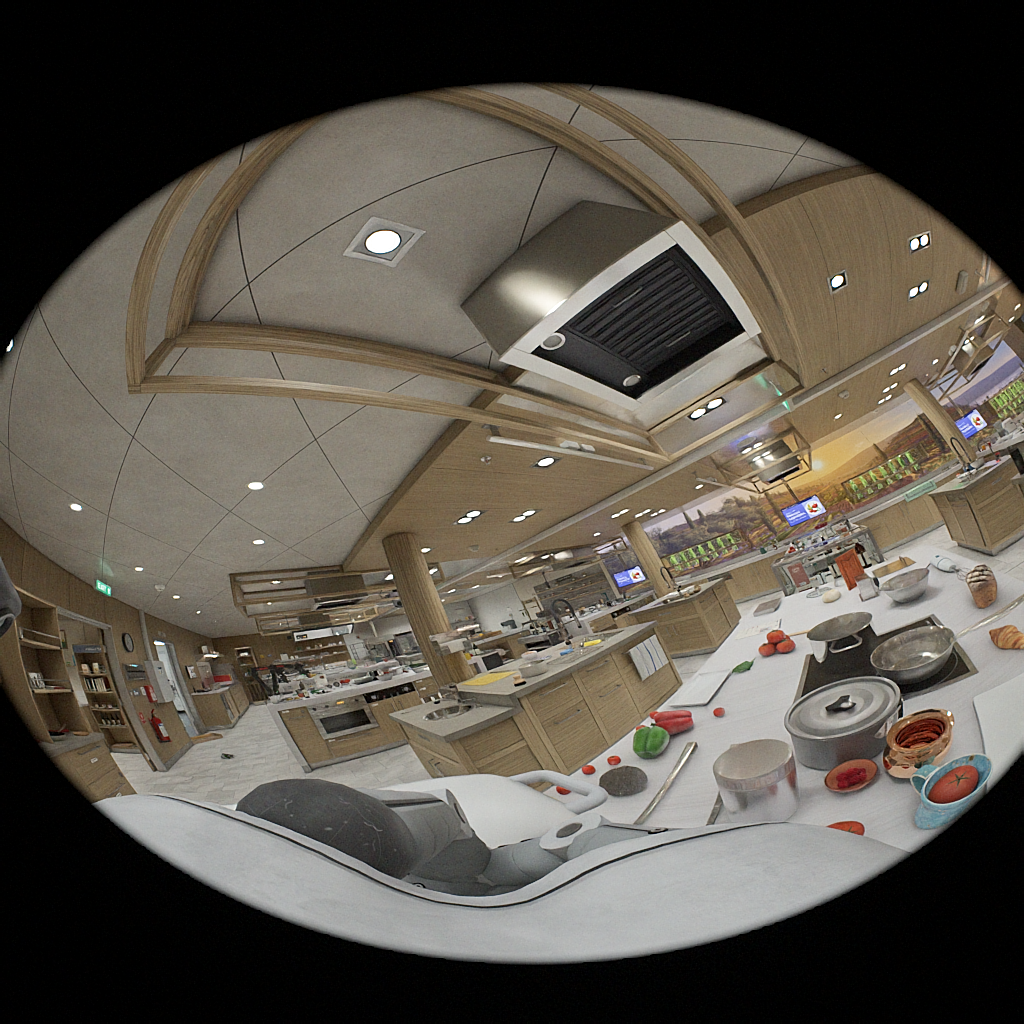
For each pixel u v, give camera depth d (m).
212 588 2.687
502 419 1.072
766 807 0.174
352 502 2.059
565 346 0.794
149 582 1.890
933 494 2.044
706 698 0.730
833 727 0.255
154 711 1.563
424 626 2.365
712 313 0.744
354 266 0.566
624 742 0.631
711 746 0.470
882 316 0.930
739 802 0.198
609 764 0.523
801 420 2.635
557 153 0.246
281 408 1.038
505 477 2.212
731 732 0.496
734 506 5.887
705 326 0.809
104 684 1.301
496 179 0.349
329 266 0.529
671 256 0.494
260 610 4.456
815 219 0.334
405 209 0.405
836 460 4.381
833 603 1.029
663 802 0.322
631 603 6.075
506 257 0.693
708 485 4.348
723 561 6.087
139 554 1.431
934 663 0.248
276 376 0.872
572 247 0.532
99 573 1.281
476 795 0.145
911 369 1.734
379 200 0.341
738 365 1.467
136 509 1.057
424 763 1.591
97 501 0.792
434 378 1.216
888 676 0.328
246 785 1.192
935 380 2.091
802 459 4.452
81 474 0.591
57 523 0.615
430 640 2.273
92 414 0.440
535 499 2.842
